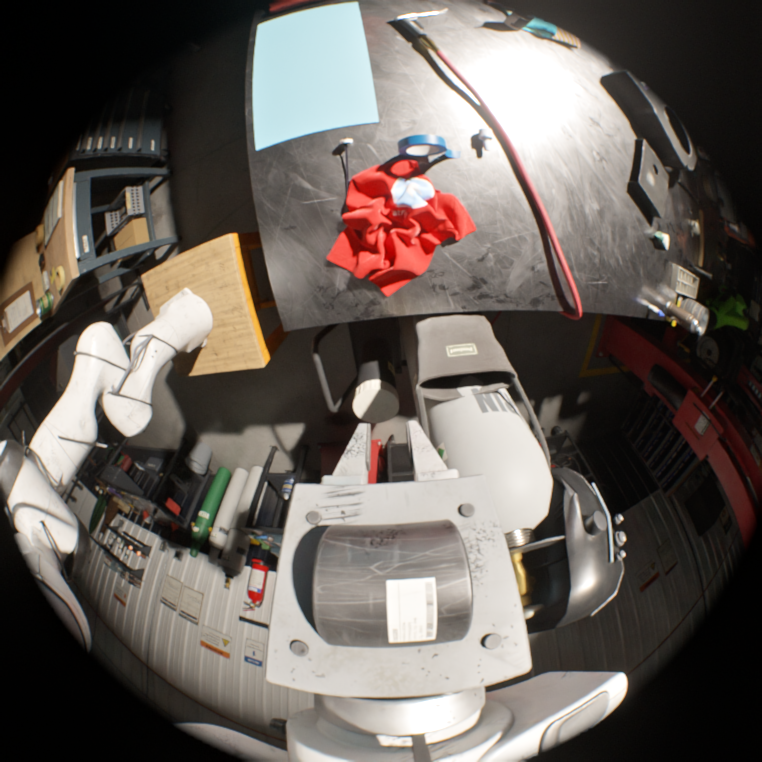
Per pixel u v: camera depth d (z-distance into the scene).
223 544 1.670
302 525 0.084
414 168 0.340
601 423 2.139
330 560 0.056
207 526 1.763
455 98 0.228
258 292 1.213
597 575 0.156
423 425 0.421
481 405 0.419
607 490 1.701
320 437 2.058
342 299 0.507
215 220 1.003
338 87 0.211
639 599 0.625
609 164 0.238
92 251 0.382
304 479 2.445
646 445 1.704
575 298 0.460
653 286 0.420
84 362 0.187
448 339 0.483
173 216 0.909
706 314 0.309
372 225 0.378
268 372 1.658
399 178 0.337
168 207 0.858
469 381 0.483
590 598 0.139
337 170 0.342
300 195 0.368
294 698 0.593
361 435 0.156
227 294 0.525
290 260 0.449
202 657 0.680
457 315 0.542
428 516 0.086
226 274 0.493
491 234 0.419
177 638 0.739
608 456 2.041
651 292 0.434
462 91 0.212
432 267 0.468
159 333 0.382
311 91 0.211
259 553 1.734
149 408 0.354
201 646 0.776
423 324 0.547
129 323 1.293
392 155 0.326
